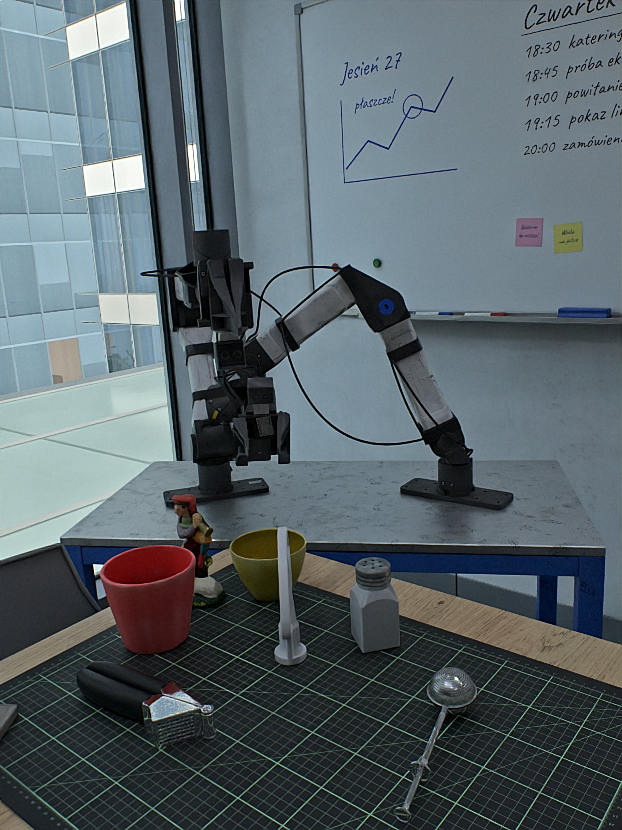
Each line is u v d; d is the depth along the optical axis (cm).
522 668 75.1
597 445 200.2
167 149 245.7
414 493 132.2
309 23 228.7
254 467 154.8
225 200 270.0
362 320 241.9
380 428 246.8
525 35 187.8
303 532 118.3
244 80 251.9
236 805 58.8
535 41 186.6
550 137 189.3
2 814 59.5
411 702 70.6
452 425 124.4
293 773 62.0
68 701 73.8
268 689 74.0
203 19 257.8
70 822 58.0
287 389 270.6
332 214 238.9
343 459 260.5
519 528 115.0
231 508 131.1
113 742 67.2
